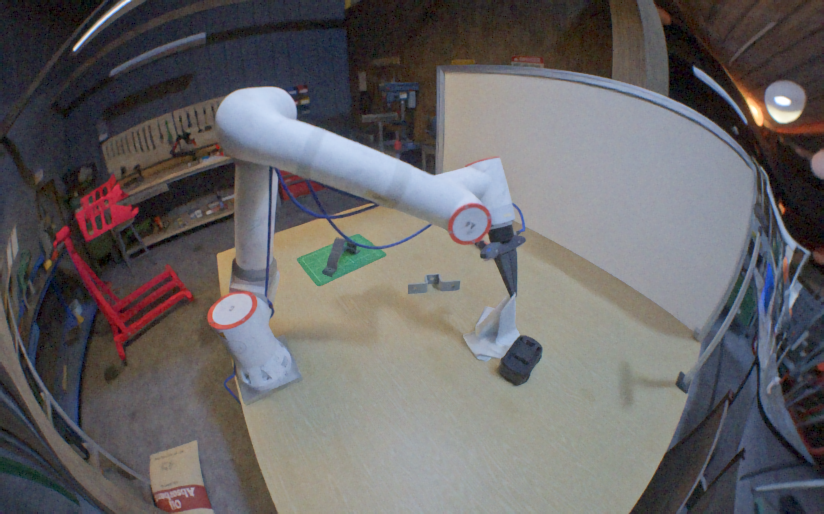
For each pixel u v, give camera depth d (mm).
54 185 1564
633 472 358
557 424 511
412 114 3075
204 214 3374
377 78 3279
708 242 522
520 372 584
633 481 339
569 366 631
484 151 1284
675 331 646
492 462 468
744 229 345
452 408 580
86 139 2075
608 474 381
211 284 2388
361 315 833
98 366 1481
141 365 1582
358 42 3356
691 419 938
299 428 547
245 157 358
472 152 1354
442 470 467
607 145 768
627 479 351
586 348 669
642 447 399
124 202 2454
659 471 695
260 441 514
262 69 3213
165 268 2649
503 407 568
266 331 583
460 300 866
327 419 568
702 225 532
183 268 2631
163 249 3014
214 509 893
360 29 3184
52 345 1207
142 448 1061
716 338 373
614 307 780
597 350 657
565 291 866
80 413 1041
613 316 749
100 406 1189
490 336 725
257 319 547
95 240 2406
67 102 1401
